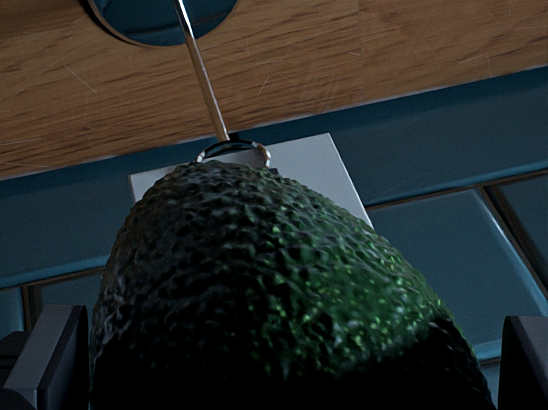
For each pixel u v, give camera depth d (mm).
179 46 551
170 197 232
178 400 204
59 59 546
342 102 591
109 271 234
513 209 533
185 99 572
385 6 566
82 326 216
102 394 219
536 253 510
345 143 585
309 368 200
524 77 611
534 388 193
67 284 524
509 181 549
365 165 570
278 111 586
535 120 583
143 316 214
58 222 558
